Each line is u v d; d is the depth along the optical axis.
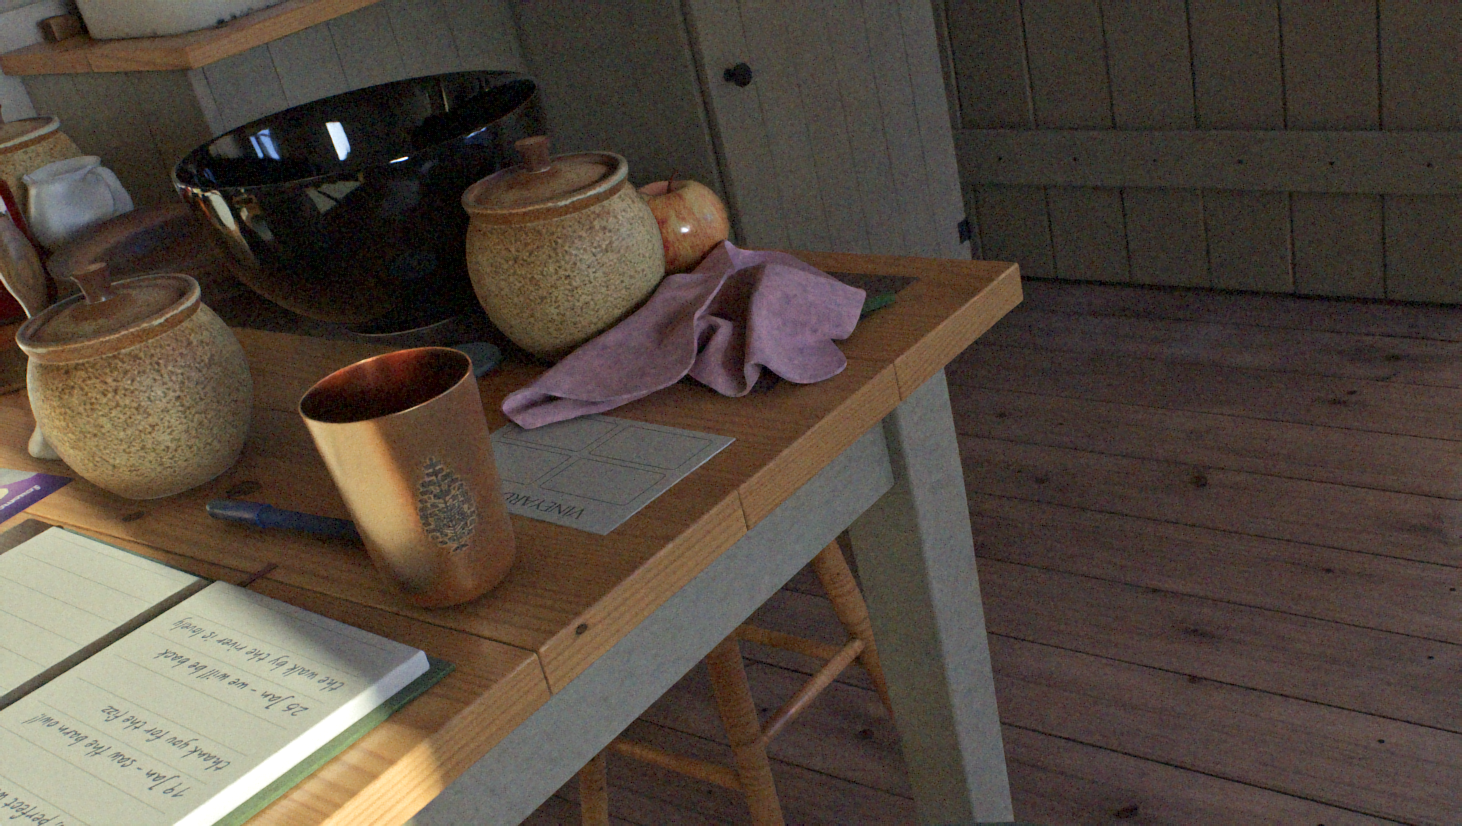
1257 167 2.475
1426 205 2.370
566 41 2.221
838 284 0.958
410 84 1.187
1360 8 2.281
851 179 2.414
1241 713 1.681
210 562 0.841
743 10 2.159
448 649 0.713
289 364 1.087
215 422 0.908
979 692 1.123
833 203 2.385
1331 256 2.497
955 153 2.782
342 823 0.623
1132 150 2.583
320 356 1.089
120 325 0.880
